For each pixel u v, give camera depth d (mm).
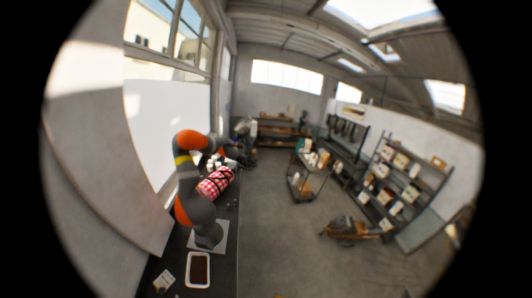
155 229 404
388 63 1554
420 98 1830
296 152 2355
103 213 141
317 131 4696
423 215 640
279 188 2510
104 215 143
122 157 270
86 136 111
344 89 4020
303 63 3393
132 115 455
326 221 1722
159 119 748
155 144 727
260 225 1642
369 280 581
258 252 1220
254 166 3110
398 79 1784
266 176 2857
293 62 3328
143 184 388
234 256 585
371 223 1509
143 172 396
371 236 1067
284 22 1009
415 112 3382
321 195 2363
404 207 1071
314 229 1586
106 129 188
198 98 1493
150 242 332
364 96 4051
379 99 4033
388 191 1418
